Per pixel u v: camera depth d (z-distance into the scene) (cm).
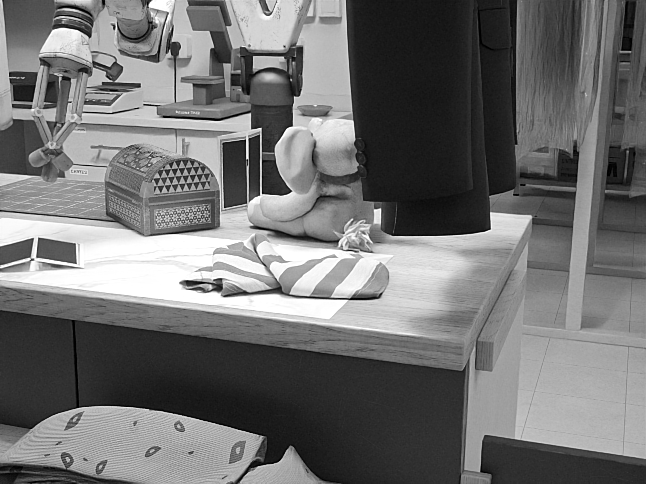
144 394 126.2
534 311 410.6
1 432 132.3
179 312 118.0
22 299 125.2
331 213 148.4
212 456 111.7
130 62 372.9
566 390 326.7
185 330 118.3
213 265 127.0
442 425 113.5
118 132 327.7
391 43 101.2
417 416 114.2
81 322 126.7
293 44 211.5
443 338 107.8
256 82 212.3
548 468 112.0
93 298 121.6
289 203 148.6
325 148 144.0
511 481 113.9
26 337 130.2
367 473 118.2
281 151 142.2
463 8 100.5
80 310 122.7
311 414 118.8
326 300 120.6
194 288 124.9
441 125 103.0
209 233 154.8
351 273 126.2
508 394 159.0
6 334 131.2
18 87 353.9
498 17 130.5
